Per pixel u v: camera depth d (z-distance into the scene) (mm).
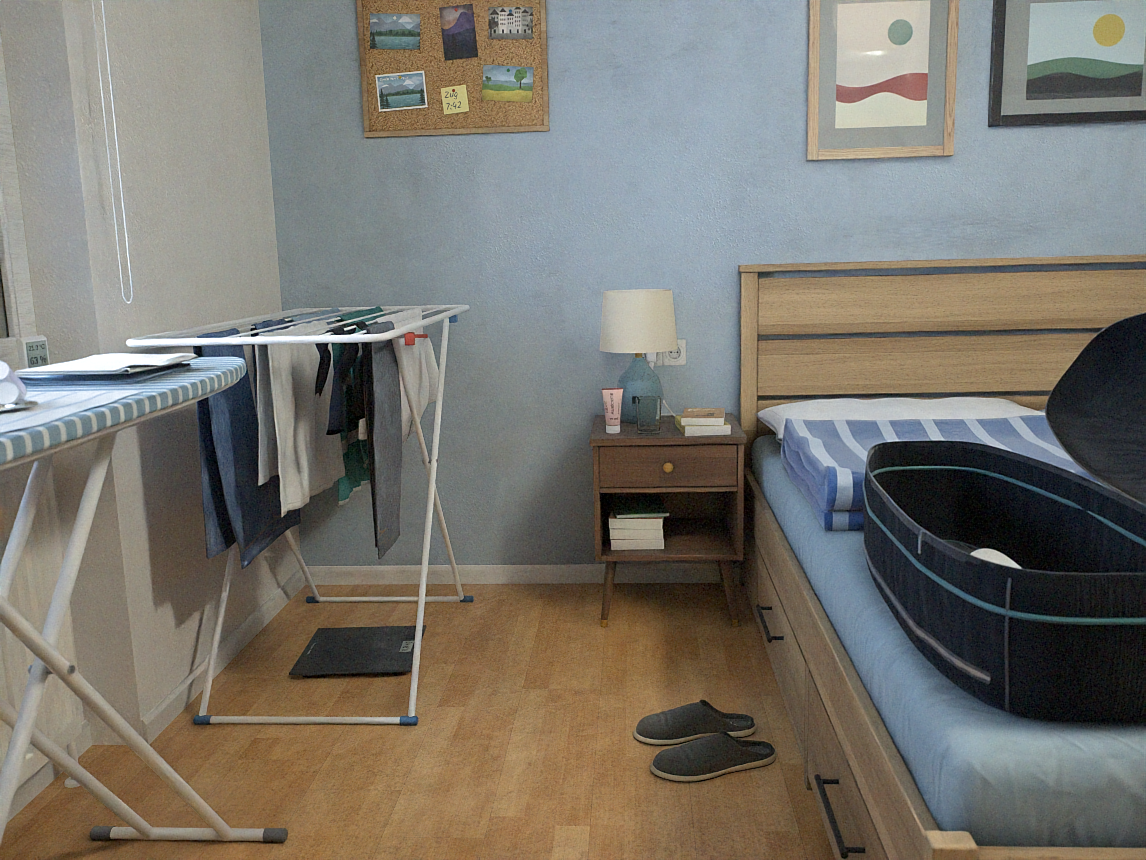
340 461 2546
